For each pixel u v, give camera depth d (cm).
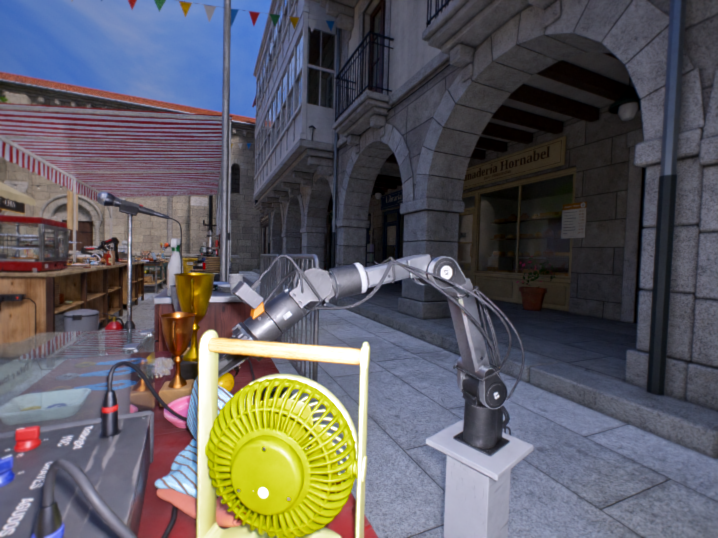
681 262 225.6
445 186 498.3
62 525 27.8
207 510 41.7
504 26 361.2
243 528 44.1
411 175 523.8
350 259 802.4
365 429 38.6
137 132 377.0
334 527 45.5
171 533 43.8
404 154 543.2
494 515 71.1
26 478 39.4
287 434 36.6
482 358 71.8
